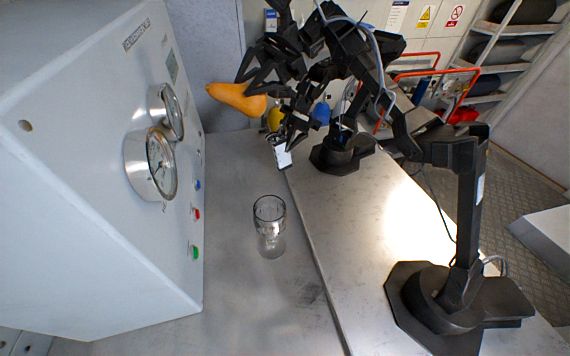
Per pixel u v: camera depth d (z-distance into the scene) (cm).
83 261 20.7
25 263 18.9
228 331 39.6
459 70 162.2
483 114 254.4
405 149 33.8
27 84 13.4
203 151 72.6
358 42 37.6
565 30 183.7
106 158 19.7
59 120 15.1
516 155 238.7
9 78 13.5
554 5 173.4
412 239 62.5
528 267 152.5
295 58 35.2
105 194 18.7
